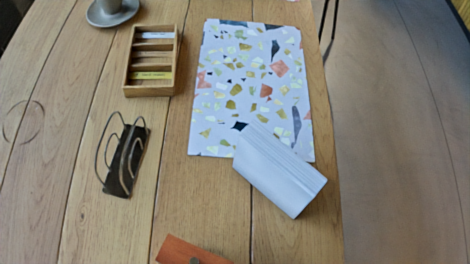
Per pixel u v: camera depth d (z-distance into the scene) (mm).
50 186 553
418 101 1746
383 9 2199
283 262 527
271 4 883
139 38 764
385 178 1462
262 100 700
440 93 1807
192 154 620
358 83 1764
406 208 1383
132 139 622
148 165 601
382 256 1253
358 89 1740
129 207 554
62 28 784
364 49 1923
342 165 1483
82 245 503
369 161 1506
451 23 2280
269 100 702
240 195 588
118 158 598
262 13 858
